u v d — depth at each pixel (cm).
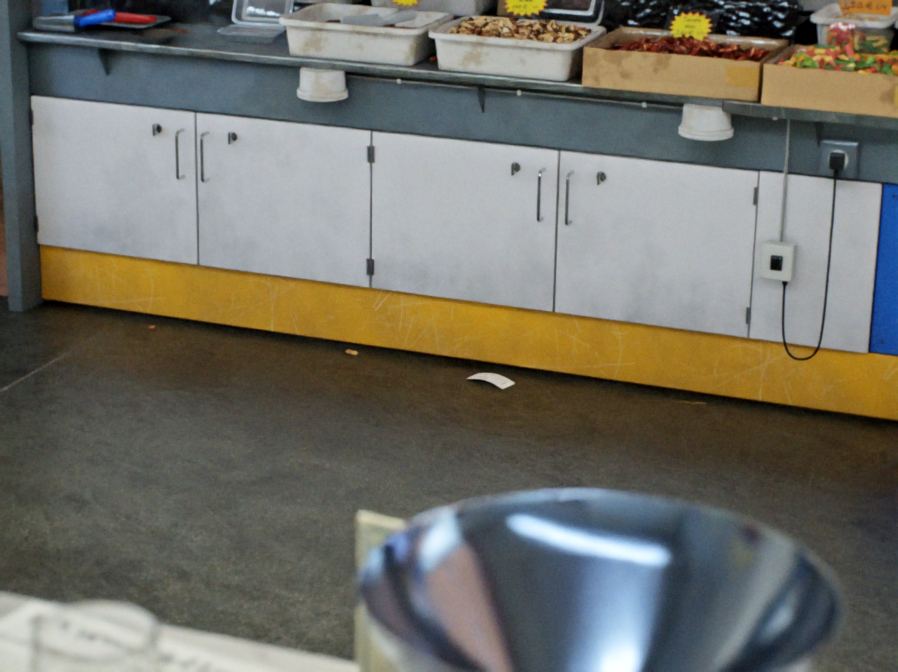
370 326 573.2
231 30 587.9
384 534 153.4
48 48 583.5
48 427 515.4
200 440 508.8
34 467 490.5
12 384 544.4
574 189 538.0
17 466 490.9
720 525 142.1
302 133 561.9
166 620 415.6
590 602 143.5
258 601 424.5
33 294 605.8
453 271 557.2
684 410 534.6
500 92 538.1
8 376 550.2
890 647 409.8
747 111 507.0
